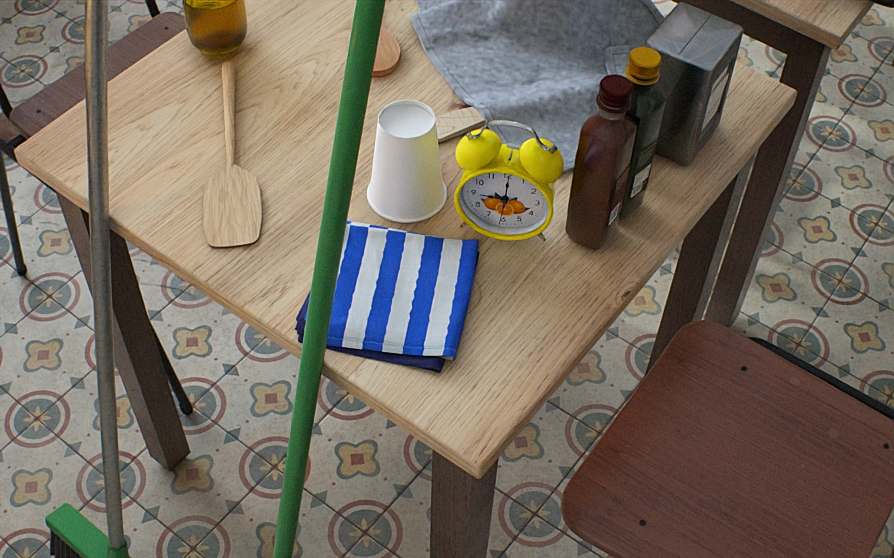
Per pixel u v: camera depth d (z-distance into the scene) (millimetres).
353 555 1765
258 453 1880
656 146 1291
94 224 1201
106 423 1406
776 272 2167
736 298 1974
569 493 1330
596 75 1364
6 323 2037
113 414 1401
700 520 1310
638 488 1336
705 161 1297
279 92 1354
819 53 1534
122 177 1256
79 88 1776
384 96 1353
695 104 1215
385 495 1836
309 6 1466
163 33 1870
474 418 1064
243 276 1167
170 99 1343
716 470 1354
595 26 1372
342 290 1148
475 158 1104
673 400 1419
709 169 1288
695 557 1278
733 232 1874
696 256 1598
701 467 1356
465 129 1309
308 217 1223
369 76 891
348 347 1109
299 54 1401
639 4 1348
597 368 2011
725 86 1276
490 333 1129
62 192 1263
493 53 1404
